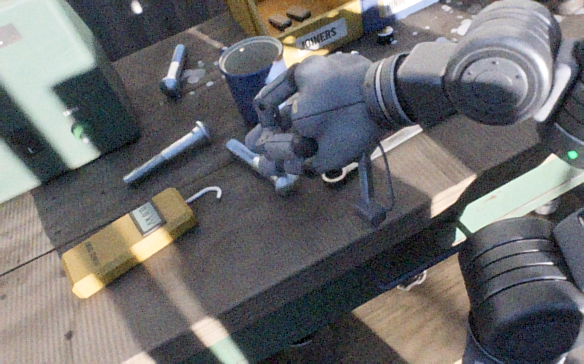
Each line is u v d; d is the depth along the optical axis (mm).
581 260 451
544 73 309
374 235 520
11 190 676
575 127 323
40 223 643
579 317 440
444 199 534
